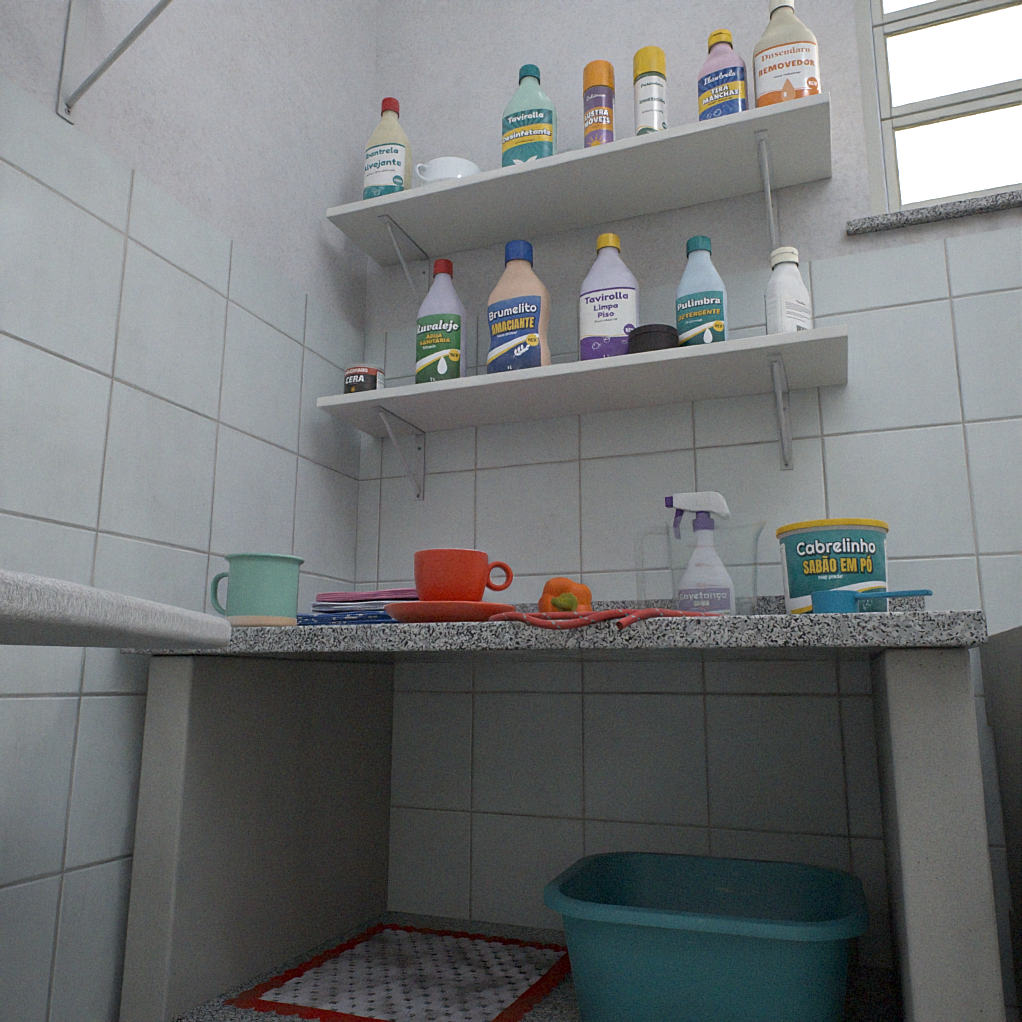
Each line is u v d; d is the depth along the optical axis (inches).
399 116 69.14
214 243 50.46
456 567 38.69
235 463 50.91
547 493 58.18
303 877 48.52
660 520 54.90
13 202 37.95
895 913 36.71
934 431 49.78
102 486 41.53
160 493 45.07
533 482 58.72
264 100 56.17
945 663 29.31
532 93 58.63
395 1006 39.71
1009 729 39.53
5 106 37.89
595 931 36.11
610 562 55.63
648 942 35.29
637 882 46.00
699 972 34.56
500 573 58.39
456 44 68.31
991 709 44.35
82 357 40.92
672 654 38.34
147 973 39.02
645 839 51.63
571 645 32.75
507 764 55.72
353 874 53.33
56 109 40.53
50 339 39.29
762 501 52.72
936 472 49.34
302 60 60.76
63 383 39.80
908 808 28.93
